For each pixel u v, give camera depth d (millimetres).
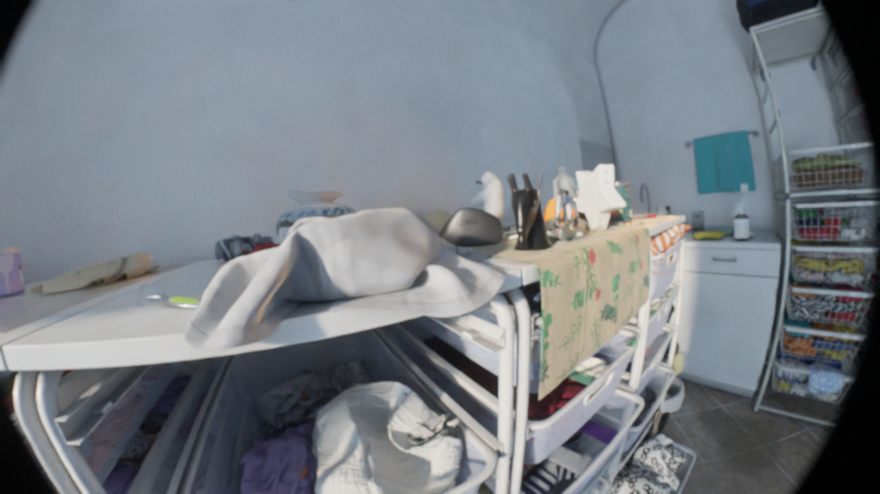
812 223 491
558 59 1511
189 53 599
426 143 1020
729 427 622
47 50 314
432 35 1039
